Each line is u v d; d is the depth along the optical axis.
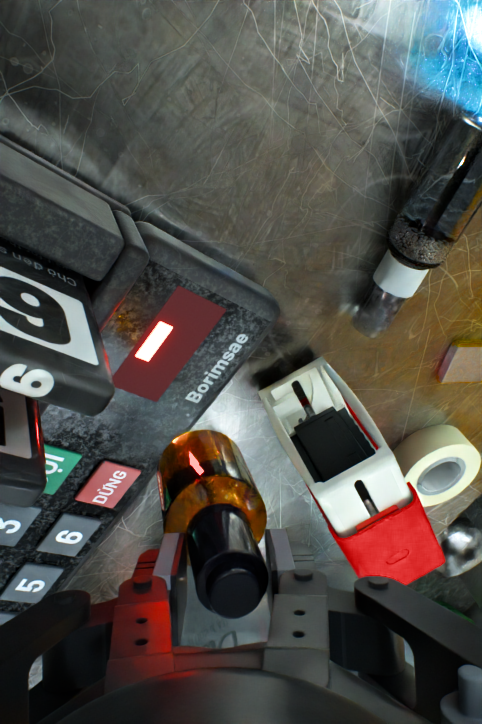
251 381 0.352
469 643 0.142
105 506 0.328
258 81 0.261
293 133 0.278
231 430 0.370
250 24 0.249
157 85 0.250
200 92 0.257
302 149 0.283
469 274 0.357
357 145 0.291
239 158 0.276
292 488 0.418
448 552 1.987
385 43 0.269
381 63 0.273
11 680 0.144
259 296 0.291
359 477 0.290
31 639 0.150
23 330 0.183
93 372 0.188
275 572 0.182
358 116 0.283
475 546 1.967
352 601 0.172
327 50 0.263
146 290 0.266
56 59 0.236
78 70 0.240
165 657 0.124
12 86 0.236
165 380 0.297
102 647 0.166
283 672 0.118
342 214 0.309
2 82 0.235
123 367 0.285
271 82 0.263
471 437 0.444
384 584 0.167
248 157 0.277
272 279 0.317
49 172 0.239
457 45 0.280
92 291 0.242
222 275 0.279
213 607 0.190
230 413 0.362
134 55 0.242
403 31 0.269
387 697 0.126
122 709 0.081
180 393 0.304
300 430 0.358
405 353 0.377
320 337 0.350
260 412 0.369
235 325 0.291
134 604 0.152
